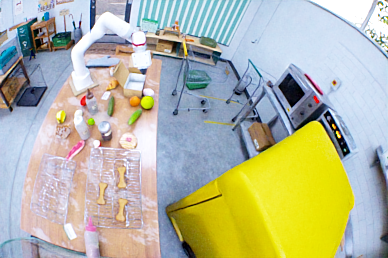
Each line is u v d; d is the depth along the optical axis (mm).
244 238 359
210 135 2094
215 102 2548
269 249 271
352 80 899
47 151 522
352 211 741
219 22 2725
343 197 421
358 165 820
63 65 2003
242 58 3148
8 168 793
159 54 2902
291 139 509
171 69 2744
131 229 498
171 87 2431
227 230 462
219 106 2519
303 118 1156
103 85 878
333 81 1113
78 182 522
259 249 304
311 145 517
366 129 760
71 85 778
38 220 328
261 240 296
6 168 771
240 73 3233
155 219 555
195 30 2868
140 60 761
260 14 2380
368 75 668
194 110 2279
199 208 596
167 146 1795
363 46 630
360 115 837
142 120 821
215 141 2060
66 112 679
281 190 339
